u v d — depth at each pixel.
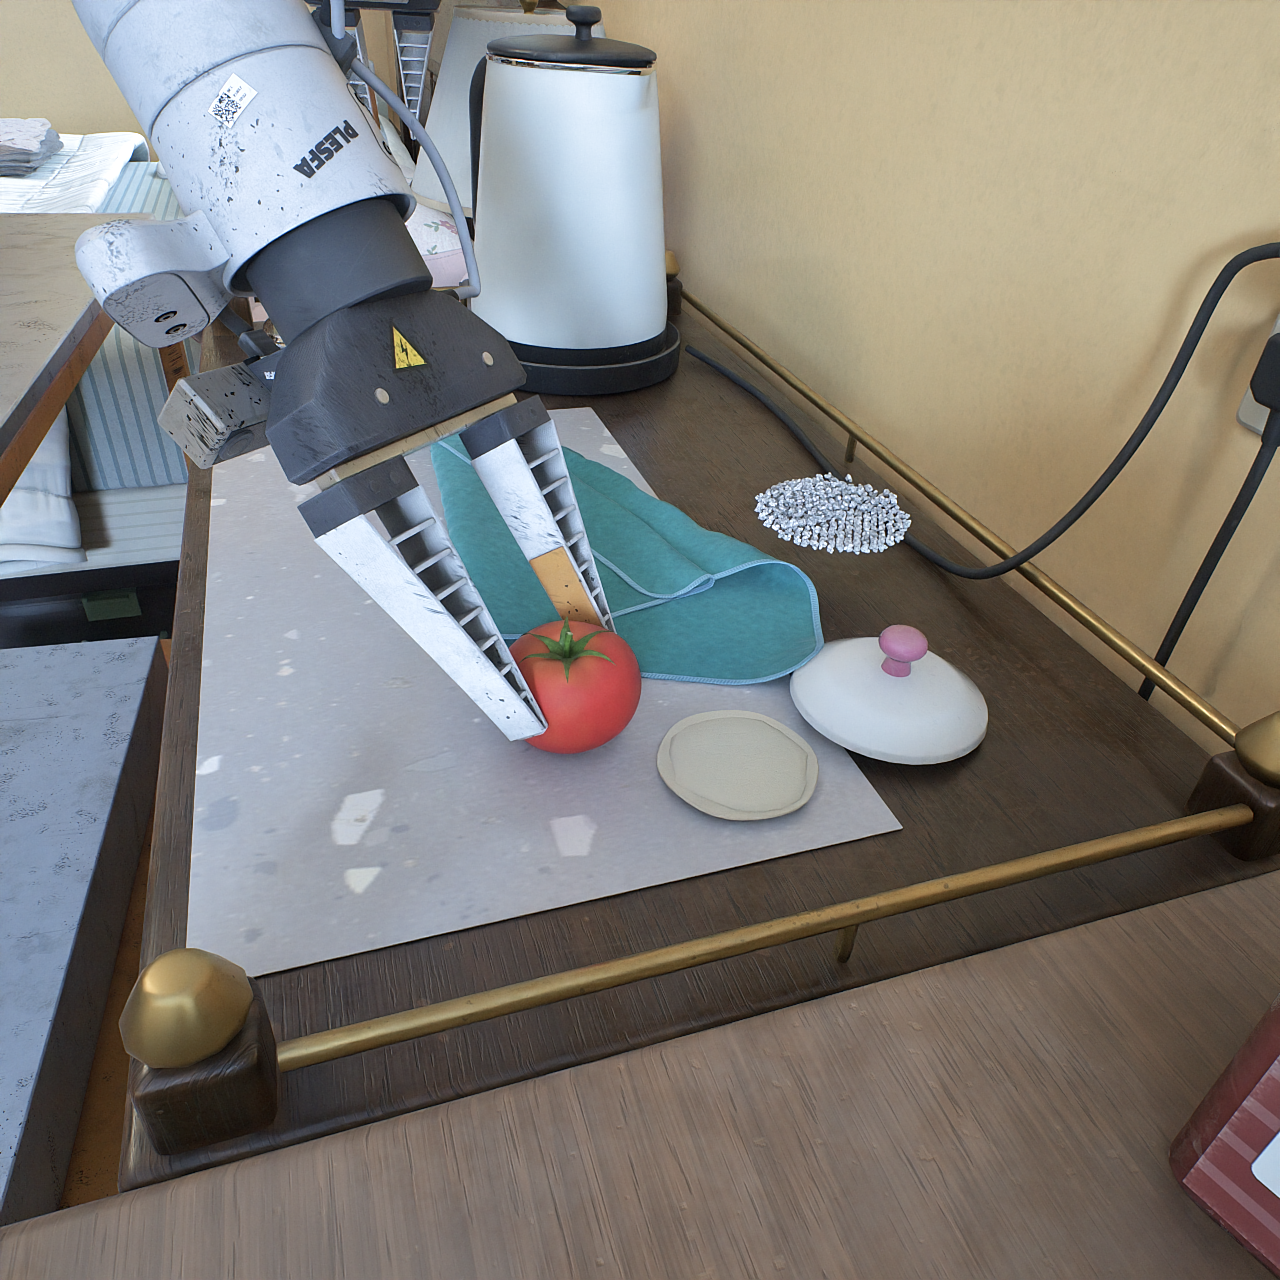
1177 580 0.480
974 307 0.594
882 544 0.481
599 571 0.508
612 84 0.626
